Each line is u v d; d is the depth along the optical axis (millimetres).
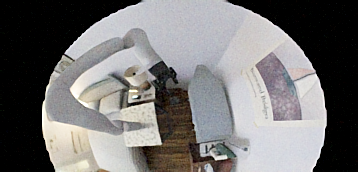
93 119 147
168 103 1583
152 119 677
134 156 979
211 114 700
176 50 524
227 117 697
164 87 305
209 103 706
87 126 126
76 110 70
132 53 433
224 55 554
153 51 181
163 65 237
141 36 106
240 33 178
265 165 269
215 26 191
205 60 699
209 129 691
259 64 250
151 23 144
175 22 172
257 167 335
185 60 700
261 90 328
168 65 767
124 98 1053
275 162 198
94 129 166
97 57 61
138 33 88
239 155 601
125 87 966
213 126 693
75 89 395
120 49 107
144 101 1089
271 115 287
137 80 649
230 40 323
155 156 1508
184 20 154
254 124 442
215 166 677
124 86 928
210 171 545
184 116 1578
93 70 371
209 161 680
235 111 677
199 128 687
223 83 787
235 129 699
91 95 769
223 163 623
